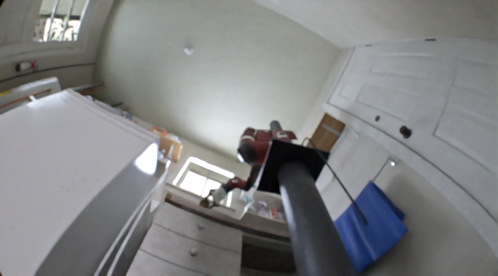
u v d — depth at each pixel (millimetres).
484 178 192
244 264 918
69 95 496
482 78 219
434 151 479
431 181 444
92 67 1739
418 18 482
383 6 621
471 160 274
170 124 2176
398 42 841
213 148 2317
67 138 337
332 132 1303
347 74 1490
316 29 1608
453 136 388
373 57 1128
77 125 408
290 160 622
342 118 1330
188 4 1560
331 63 1864
